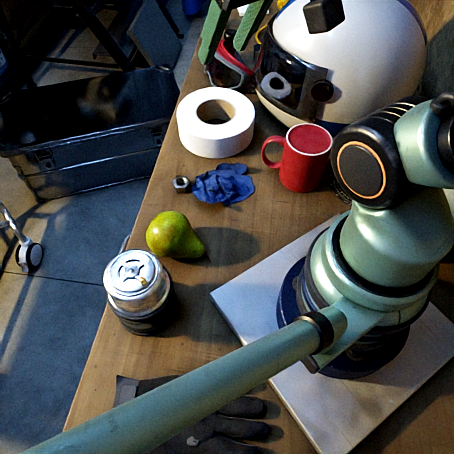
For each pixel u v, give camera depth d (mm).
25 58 2128
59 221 1734
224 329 543
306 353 266
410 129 255
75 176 1736
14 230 1485
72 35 2625
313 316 285
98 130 1577
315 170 641
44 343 1418
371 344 431
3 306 1498
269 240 630
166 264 602
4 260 1615
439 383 506
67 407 1296
